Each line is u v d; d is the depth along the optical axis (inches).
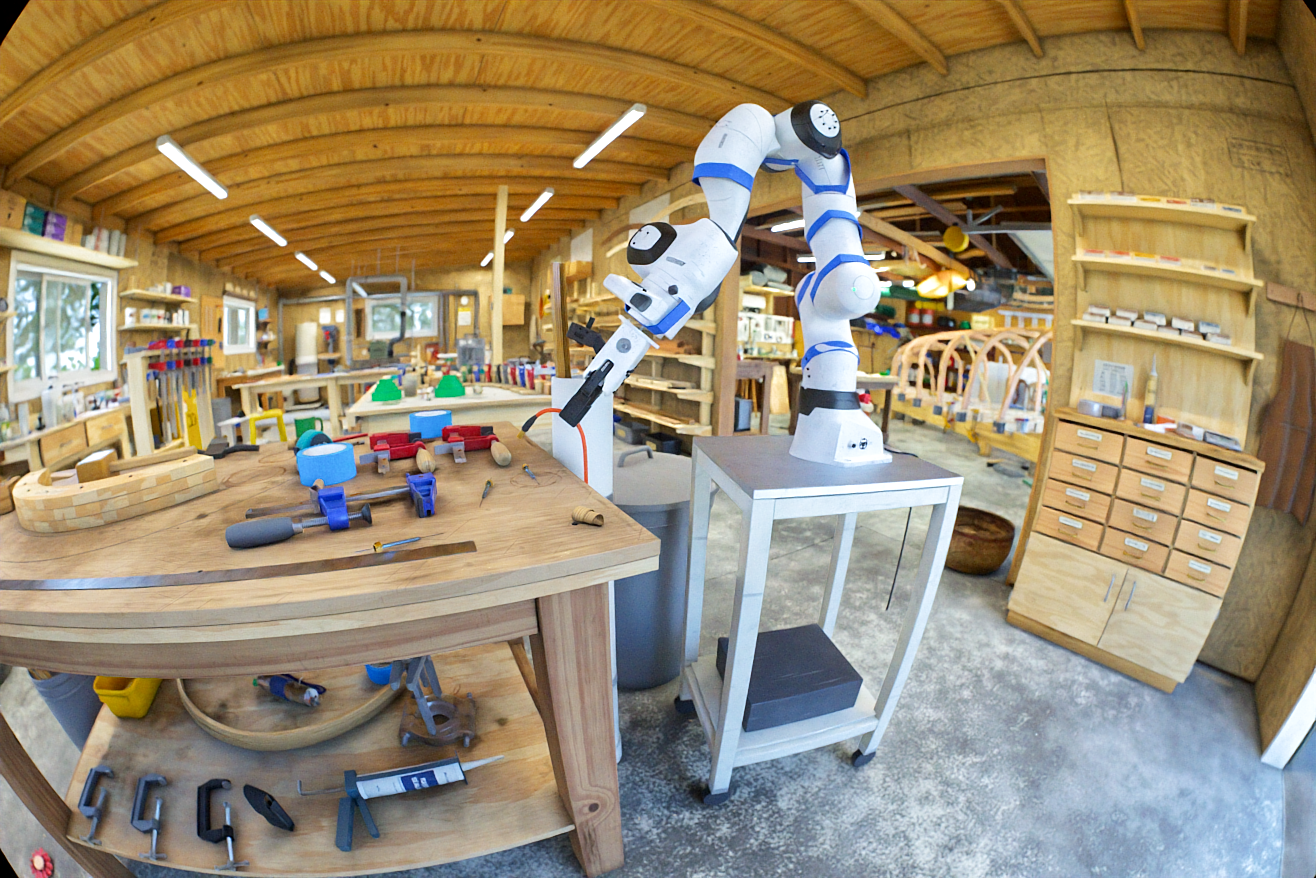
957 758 35.80
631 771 38.82
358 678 34.12
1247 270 22.60
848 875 24.93
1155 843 12.14
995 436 174.98
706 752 41.68
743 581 28.07
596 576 17.68
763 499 26.79
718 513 112.88
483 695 35.75
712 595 74.92
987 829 25.40
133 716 15.34
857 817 31.26
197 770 15.74
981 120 60.83
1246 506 22.74
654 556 19.02
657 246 24.00
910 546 92.53
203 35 22.07
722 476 32.73
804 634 44.25
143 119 28.49
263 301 211.76
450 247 245.26
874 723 35.49
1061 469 50.45
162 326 87.44
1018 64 48.27
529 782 26.95
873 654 57.14
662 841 30.39
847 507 28.24
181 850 8.22
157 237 77.93
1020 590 56.44
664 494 44.96
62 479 14.30
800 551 91.81
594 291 227.53
